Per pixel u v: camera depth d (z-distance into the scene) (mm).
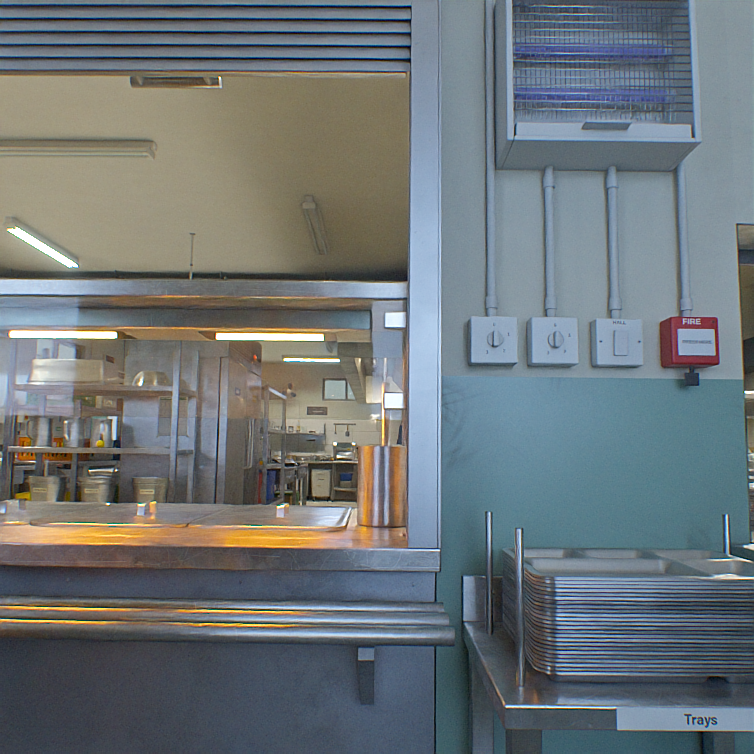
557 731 1167
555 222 1262
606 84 1283
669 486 1210
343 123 3939
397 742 1167
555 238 1258
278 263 6913
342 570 1095
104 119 3919
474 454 1217
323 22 1235
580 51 1234
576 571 995
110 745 1169
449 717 1170
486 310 1245
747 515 1204
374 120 3899
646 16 1179
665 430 1220
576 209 1264
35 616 974
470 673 1142
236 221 5656
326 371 14887
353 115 3844
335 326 1416
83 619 973
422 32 1191
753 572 961
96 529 1291
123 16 1229
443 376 1232
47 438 4327
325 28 1234
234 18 1229
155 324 1418
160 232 5964
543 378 1231
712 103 1284
